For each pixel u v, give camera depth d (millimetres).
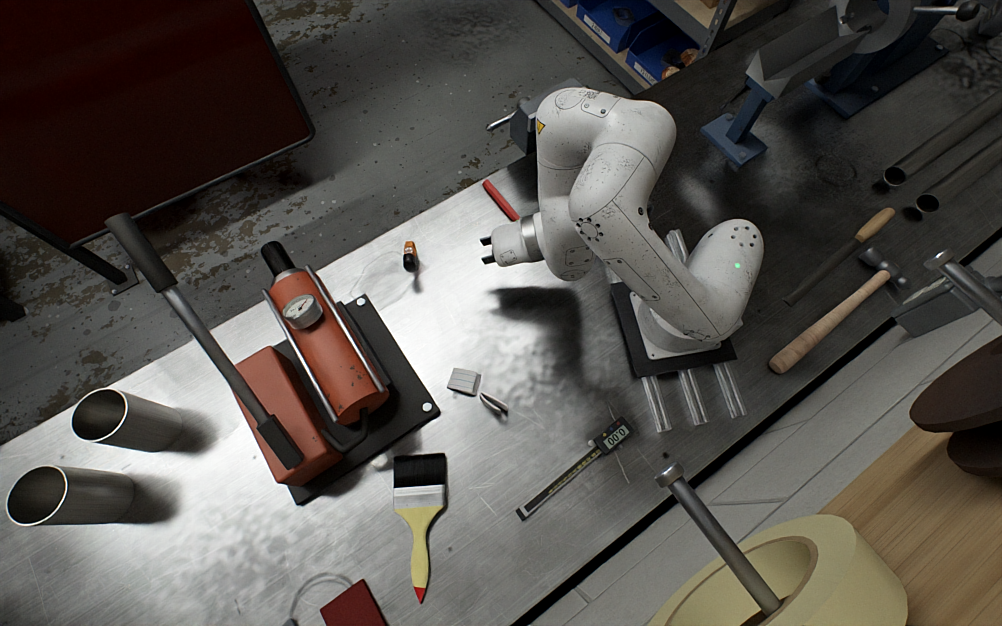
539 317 901
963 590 192
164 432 780
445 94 2299
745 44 1177
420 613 720
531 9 2527
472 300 913
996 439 231
